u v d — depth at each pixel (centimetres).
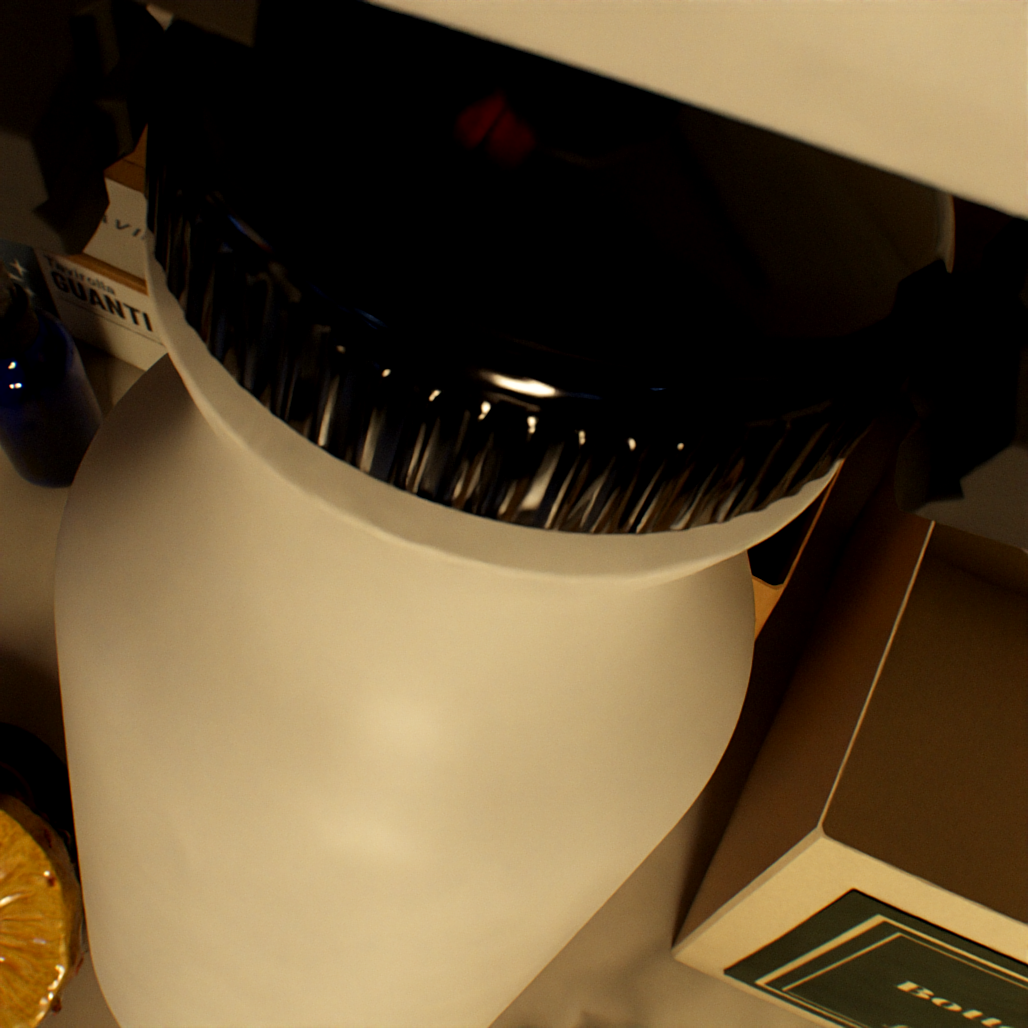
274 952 12.1
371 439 7.5
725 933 41.8
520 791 10.6
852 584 47.7
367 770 10.3
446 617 9.5
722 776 53.2
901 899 31.7
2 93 7.1
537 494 7.6
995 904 50.5
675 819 12.0
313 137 7.4
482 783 10.5
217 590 10.4
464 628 9.6
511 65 7.7
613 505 7.6
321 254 7.0
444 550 8.1
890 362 8.0
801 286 7.6
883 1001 40.2
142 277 55.5
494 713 10.3
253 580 10.2
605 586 8.6
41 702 52.2
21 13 7.3
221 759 10.4
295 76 7.6
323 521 8.4
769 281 7.5
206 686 10.4
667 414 7.1
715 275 7.4
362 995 12.8
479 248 7.1
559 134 7.5
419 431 7.3
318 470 8.2
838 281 7.8
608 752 11.0
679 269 7.3
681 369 7.1
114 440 12.1
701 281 7.4
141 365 61.3
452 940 11.5
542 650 10.0
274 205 7.1
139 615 10.8
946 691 55.8
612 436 7.2
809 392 7.5
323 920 11.1
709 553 8.6
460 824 10.5
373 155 7.3
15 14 7.3
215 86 7.6
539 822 10.7
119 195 57.9
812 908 35.4
